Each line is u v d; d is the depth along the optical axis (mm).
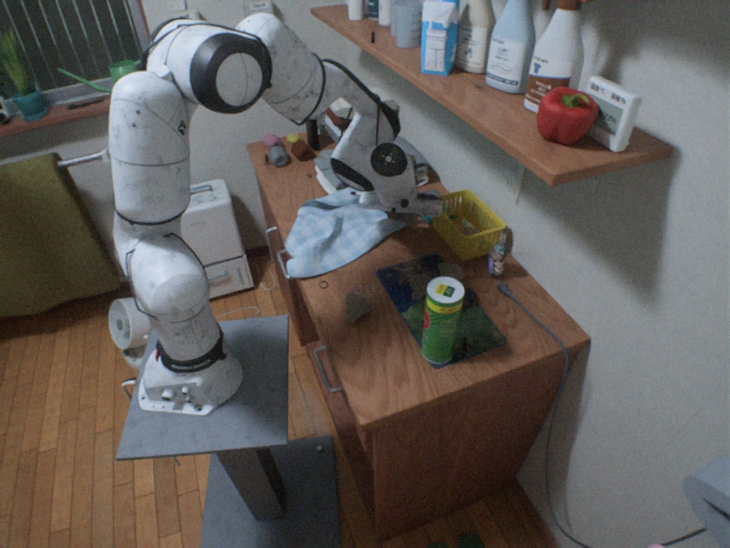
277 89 679
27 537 1366
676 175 647
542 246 1013
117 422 1696
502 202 1119
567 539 1215
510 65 764
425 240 1192
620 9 652
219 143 1962
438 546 1328
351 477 1519
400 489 1105
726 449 669
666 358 752
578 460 1081
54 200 1604
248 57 552
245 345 1024
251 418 884
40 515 1423
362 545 1353
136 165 584
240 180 2113
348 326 978
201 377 852
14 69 1453
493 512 1410
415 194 989
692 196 631
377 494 1072
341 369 895
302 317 1737
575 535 1170
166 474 1539
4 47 1397
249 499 1293
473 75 877
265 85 599
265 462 1203
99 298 2224
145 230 698
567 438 1105
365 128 897
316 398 1759
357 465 1456
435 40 835
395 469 1010
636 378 833
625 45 665
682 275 683
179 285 641
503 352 910
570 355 961
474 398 918
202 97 559
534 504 1359
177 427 872
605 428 955
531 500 1372
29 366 1908
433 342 854
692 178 623
